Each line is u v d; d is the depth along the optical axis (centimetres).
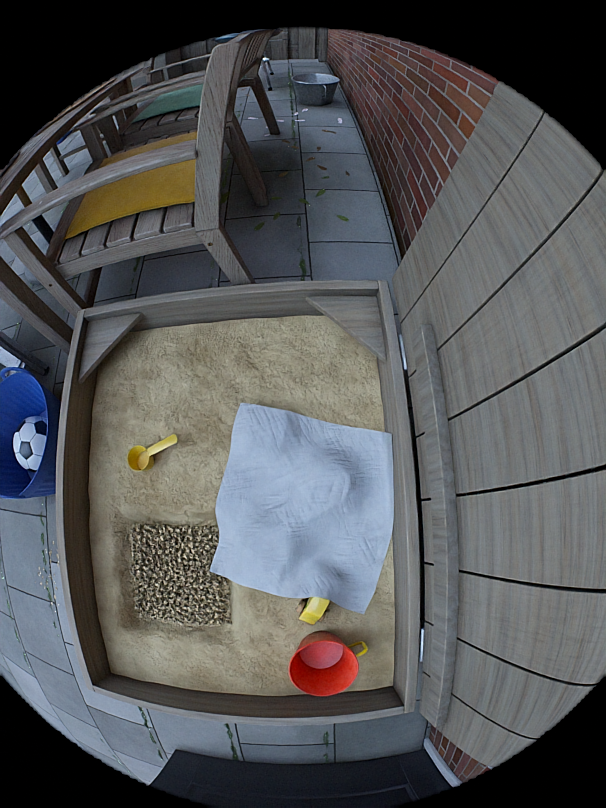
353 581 76.3
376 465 82.9
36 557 89.4
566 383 30.2
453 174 45.3
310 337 90.3
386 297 79.6
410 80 60.6
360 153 129.8
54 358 105.7
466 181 42.3
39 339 107.9
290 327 91.1
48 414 76.1
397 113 82.6
